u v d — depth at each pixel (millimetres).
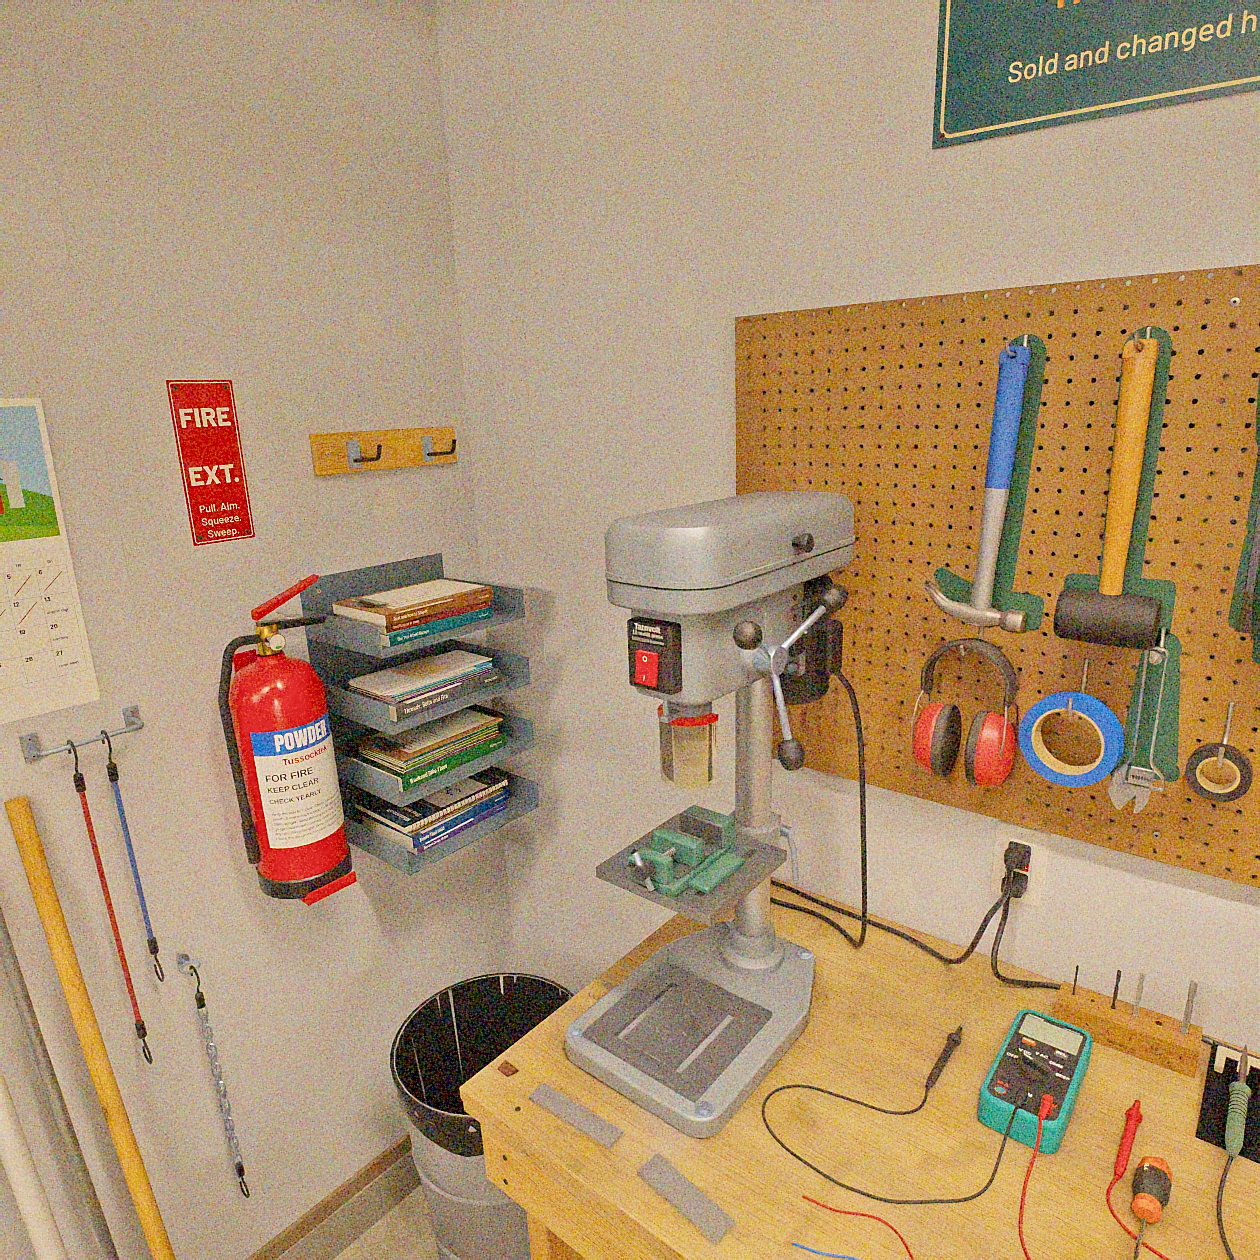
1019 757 1063
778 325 1139
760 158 1124
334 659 1477
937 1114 901
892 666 1149
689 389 1287
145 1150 1327
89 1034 1157
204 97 1173
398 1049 1502
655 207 1249
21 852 1105
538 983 1667
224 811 1357
